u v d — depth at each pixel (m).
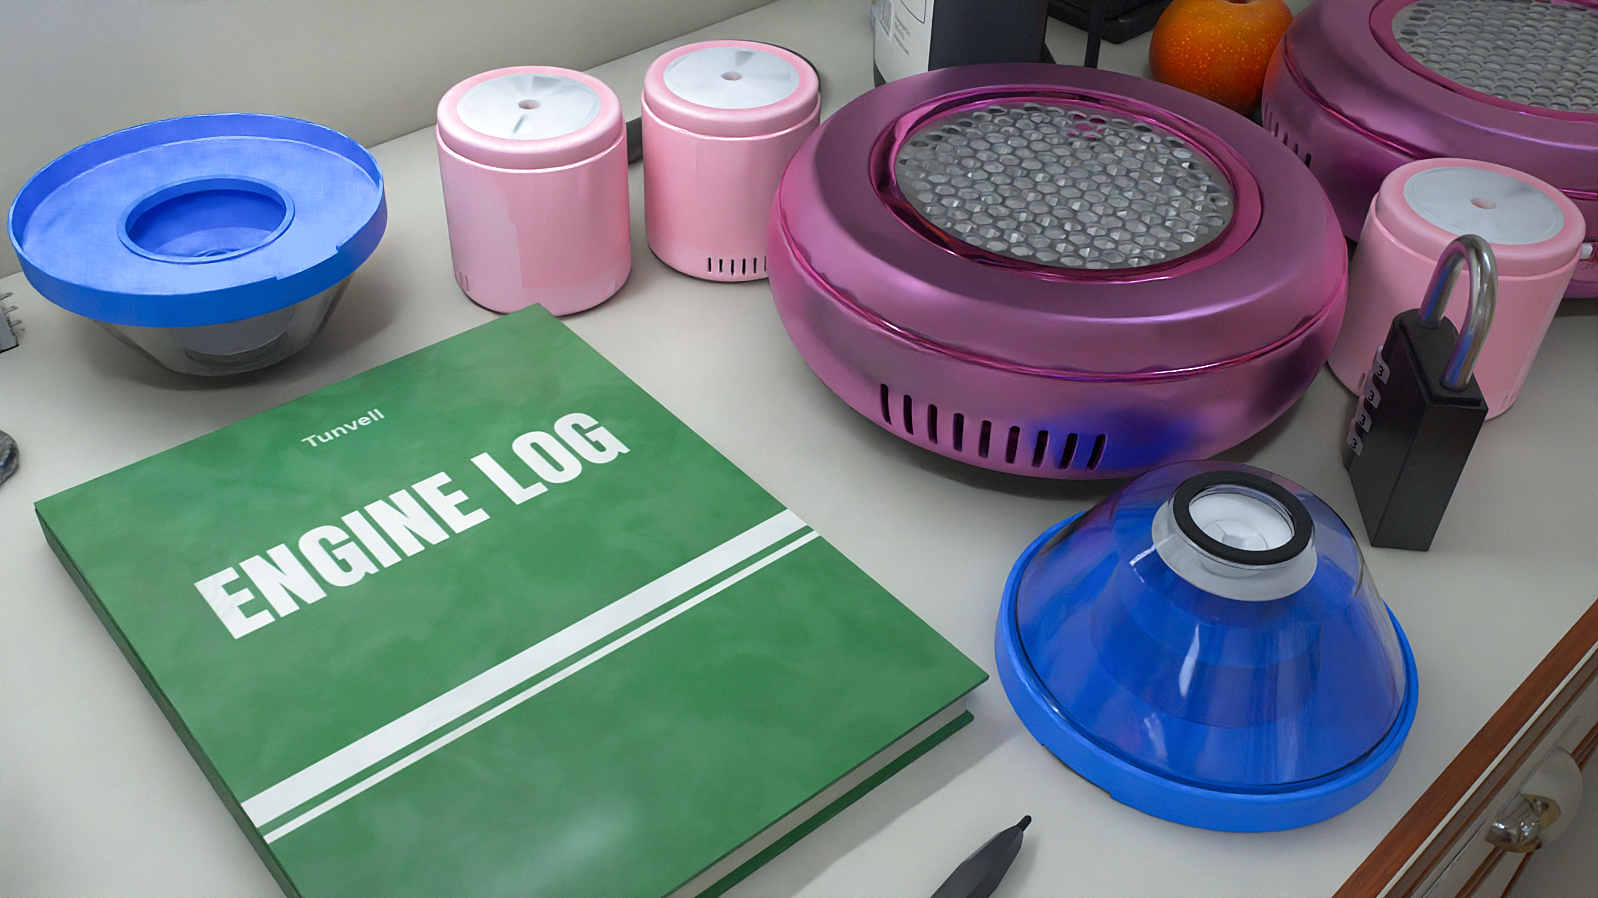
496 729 0.431
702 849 0.403
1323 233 0.533
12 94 0.596
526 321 0.586
